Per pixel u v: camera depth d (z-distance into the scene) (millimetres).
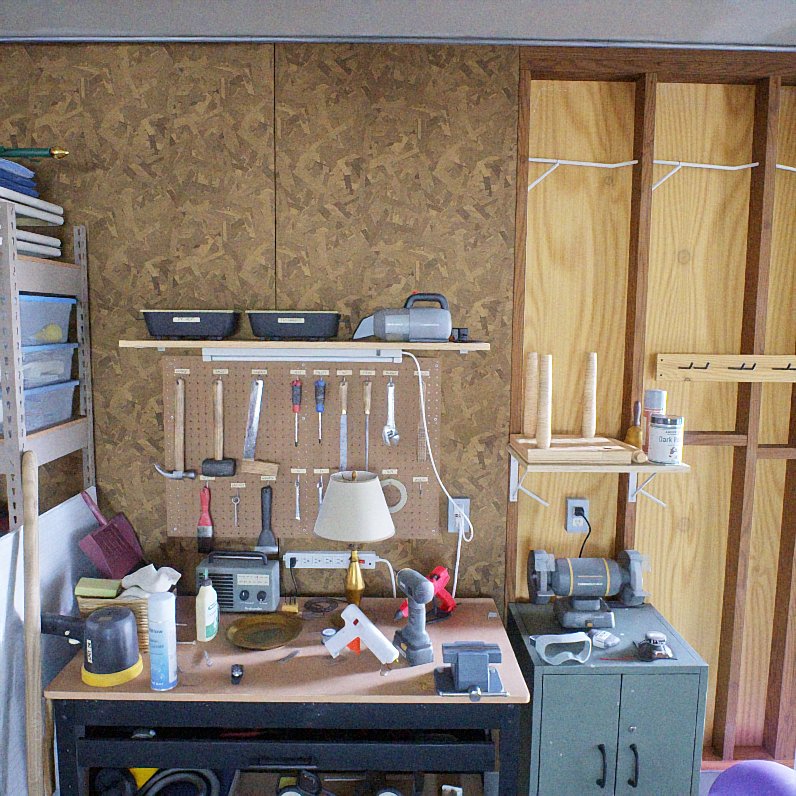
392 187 2203
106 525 2252
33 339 1922
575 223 2303
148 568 1892
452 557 2343
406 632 1869
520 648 2124
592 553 2434
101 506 2316
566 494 2409
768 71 2167
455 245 2225
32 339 2108
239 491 2288
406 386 2252
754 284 2265
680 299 2334
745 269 2323
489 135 2186
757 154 2246
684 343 2351
